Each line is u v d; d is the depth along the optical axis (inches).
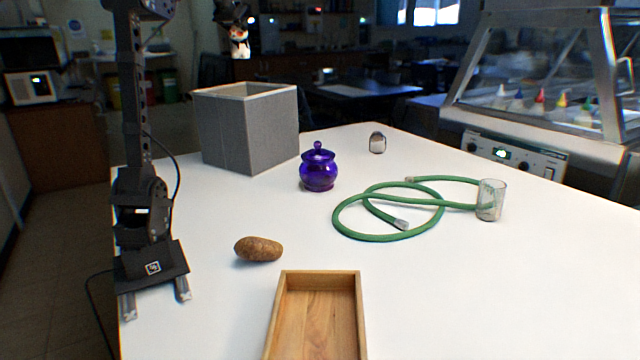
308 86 131.18
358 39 257.47
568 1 44.94
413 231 33.45
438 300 25.83
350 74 165.10
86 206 108.05
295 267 29.79
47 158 114.54
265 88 54.63
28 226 97.27
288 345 21.91
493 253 30.97
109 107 251.32
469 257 30.53
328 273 25.86
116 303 68.99
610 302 25.09
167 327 23.93
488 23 55.32
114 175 49.64
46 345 59.60
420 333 23.08
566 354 21.23
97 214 103.14
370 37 262.23
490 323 23.69
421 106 73.47
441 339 22.59
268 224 36.40
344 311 24.49
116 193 26.66
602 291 26.16
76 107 114.06
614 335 22.39
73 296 70.92
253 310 25.30
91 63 241.82
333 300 25.51
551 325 23.35
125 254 26.00
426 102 73.52
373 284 27.62
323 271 26.02
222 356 21.73
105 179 125.68
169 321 24.43
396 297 26.23
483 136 60.49
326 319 23.84
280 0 224.78
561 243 32.10
